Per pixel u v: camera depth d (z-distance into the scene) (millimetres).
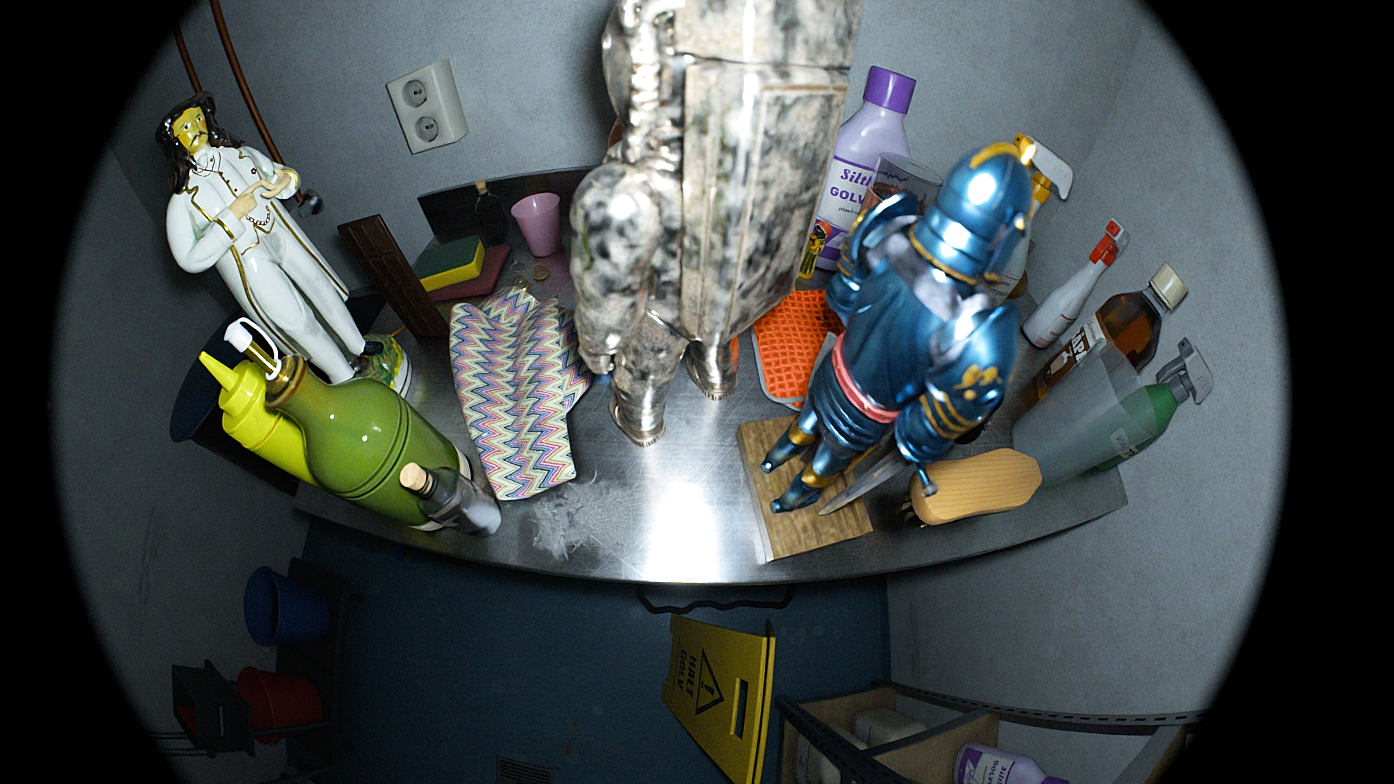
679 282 159
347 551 999
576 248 131
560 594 996
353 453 155
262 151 264
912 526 250
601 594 1001
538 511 259
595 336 164
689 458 289
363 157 356
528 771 716
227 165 83
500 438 284
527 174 426
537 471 259
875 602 950
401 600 932
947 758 318
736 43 59
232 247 112
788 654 888
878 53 253
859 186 310
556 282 407
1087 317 323
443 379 333
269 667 552
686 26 62
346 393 160
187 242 74
